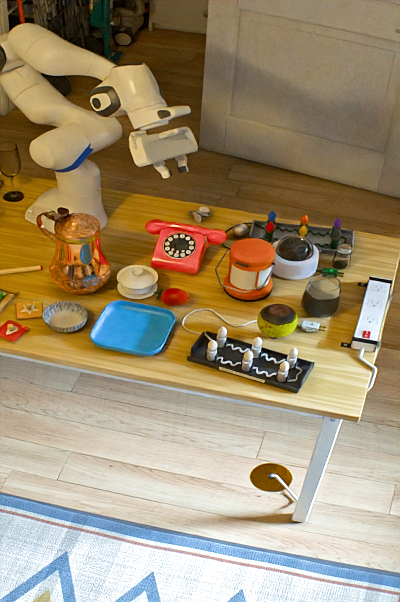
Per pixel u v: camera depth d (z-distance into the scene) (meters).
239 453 2.975
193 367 2.313
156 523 2.765
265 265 2.394
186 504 2.822
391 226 3.861
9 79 2.450
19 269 2.534
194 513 2.798
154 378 2.284
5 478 2.863
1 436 2.986
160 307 2.464
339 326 2.436
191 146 2.249
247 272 2.412
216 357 2.309
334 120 3.815
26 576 2.599
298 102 3.814
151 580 2.611
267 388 2.271
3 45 2.346
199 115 4.433
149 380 2.292
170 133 2.175
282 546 2.718
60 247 2.348
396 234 3.824
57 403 3.100
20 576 2.598
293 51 3.630
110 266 2.460
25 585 2.576
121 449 2.969
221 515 2.796
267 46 3.658
